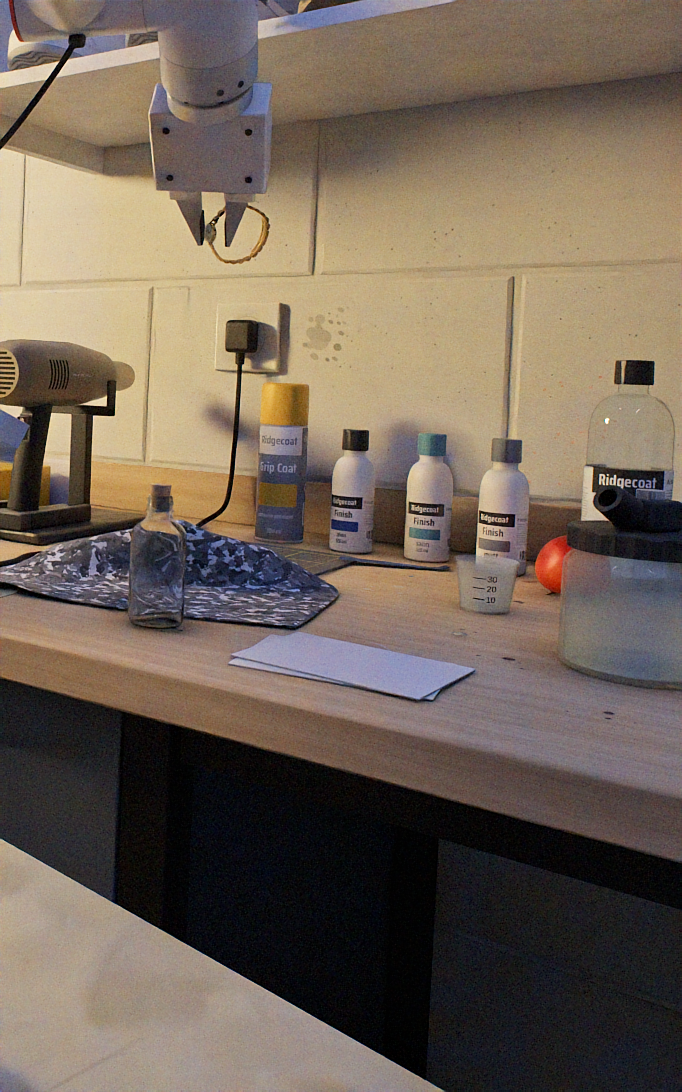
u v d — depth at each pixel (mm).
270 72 1039
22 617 761
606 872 515
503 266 1101
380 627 764
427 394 1151
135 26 805
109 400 1210
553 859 530
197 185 946
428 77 1039
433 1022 1160
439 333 1142
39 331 1489
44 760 729
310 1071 355
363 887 1065
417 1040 1126
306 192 1234
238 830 831
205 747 654
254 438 1283
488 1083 1124
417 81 1054
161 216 1359
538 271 1082
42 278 1484
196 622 759
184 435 1345
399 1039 1139
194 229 1008
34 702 733
